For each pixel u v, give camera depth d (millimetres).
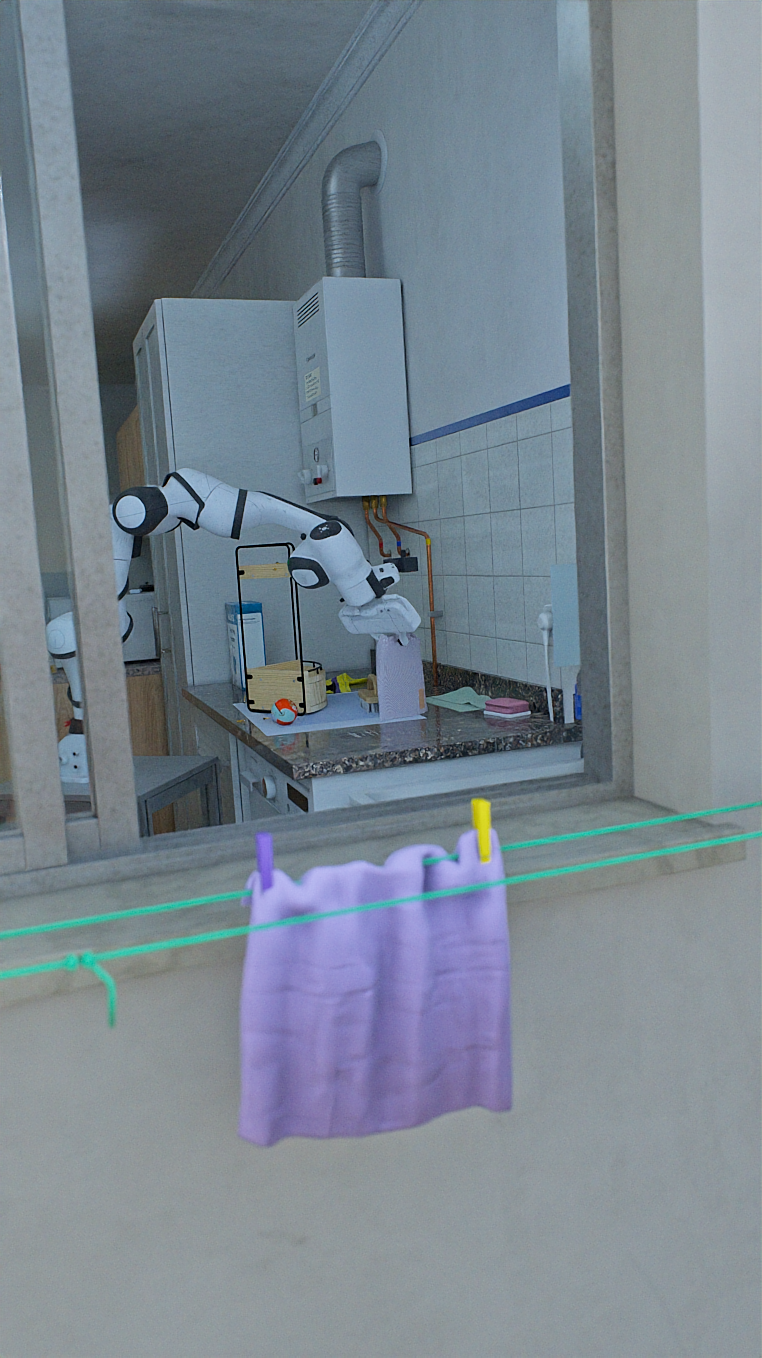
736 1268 1175
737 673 1093
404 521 2888
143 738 3614
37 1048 877
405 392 2755
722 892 1115
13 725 995
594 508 1210
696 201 1028
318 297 2696
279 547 3101
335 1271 997
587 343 1189
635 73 1101
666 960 1098
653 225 1098
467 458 2454
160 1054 915
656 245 1096
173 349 2937
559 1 1174
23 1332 897
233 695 2778
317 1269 990
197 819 3129
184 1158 933
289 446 3081
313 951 837
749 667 1098
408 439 2771
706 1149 1142
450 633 2656
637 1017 1092
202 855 1065
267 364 3034
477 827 888
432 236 2527
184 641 3032
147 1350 938
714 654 1080
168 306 2920
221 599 3055
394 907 864
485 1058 899
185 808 3364
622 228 1151
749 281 1050
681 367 1077
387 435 2749
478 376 2363
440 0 2356
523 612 2259
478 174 2263
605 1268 1110
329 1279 996
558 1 1176
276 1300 978
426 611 2798
